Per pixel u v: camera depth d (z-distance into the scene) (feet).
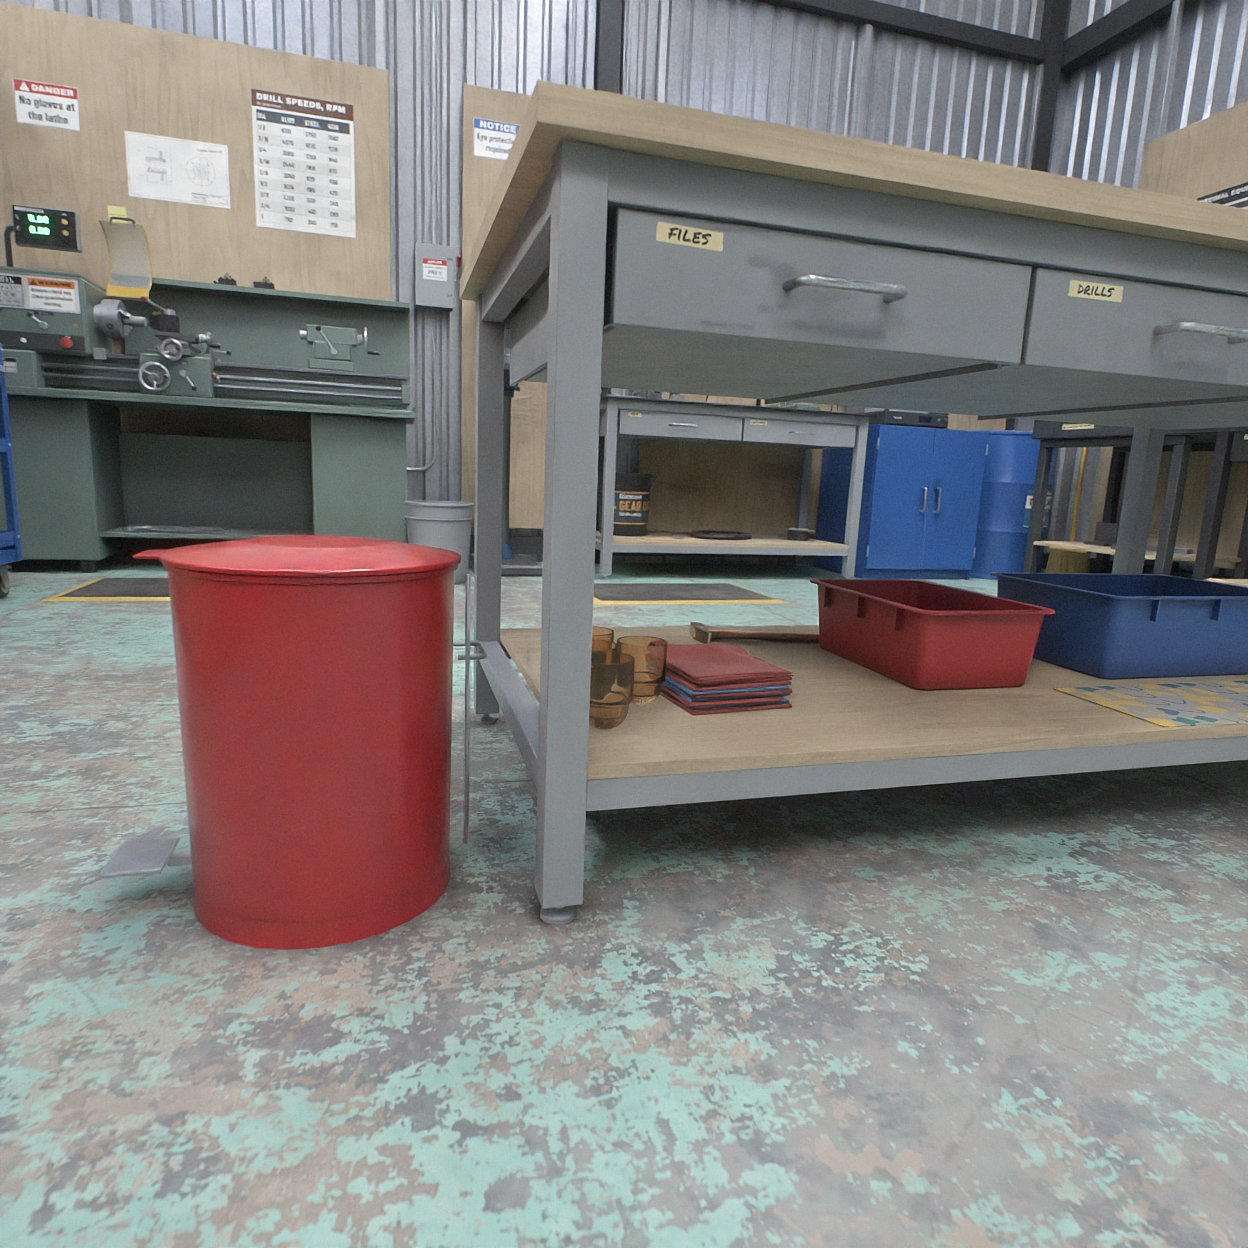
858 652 5.003
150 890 3.323
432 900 3.313
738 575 14.880
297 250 13.253
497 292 4.359
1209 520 11.327
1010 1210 2.026
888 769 3.519
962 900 3.536
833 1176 2.102
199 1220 1.904
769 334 3.020
